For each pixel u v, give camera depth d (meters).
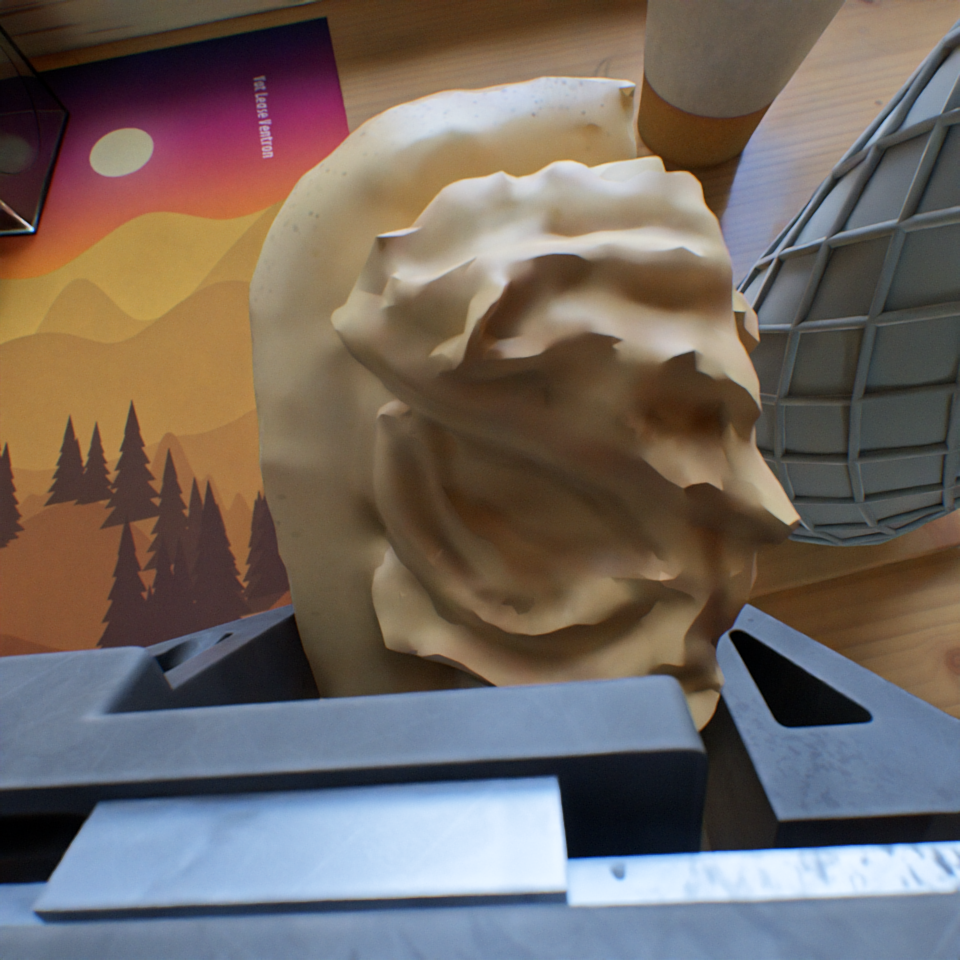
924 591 0.186
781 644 0.082
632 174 0.068
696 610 0.071
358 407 0.082
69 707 0.055
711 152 0.241
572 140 0.077
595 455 0.065
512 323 0.060
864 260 0.099
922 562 0.189
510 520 0.079
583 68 0.275
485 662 0.082
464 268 0.059
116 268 0.243
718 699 0.077
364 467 0.084
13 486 0.211
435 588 0.082
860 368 0.106
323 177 0.076
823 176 0.246
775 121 0.258
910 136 0.088
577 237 0.062
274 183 0.256
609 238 0.060
